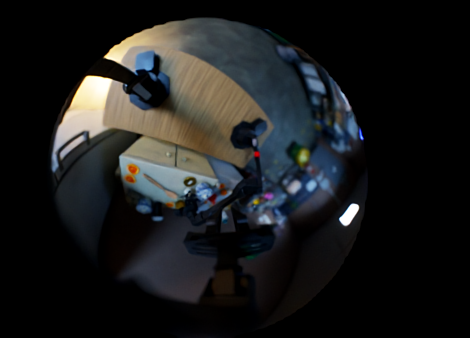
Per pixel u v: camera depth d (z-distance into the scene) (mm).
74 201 128
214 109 392
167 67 187
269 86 784
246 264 757
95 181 318
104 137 320
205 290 55
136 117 305
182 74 232
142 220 669
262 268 750
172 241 678
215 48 359
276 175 2864
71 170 109
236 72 645
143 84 160
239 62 525
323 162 1766
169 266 491
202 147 540
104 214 427
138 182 432
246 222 133
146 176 410
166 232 715
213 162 934
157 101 287
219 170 848
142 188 471
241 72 643
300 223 2254
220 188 815
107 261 234
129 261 355
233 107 399
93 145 245
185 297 313
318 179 1929
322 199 1675
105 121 235
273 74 605
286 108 1082
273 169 2483
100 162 346
